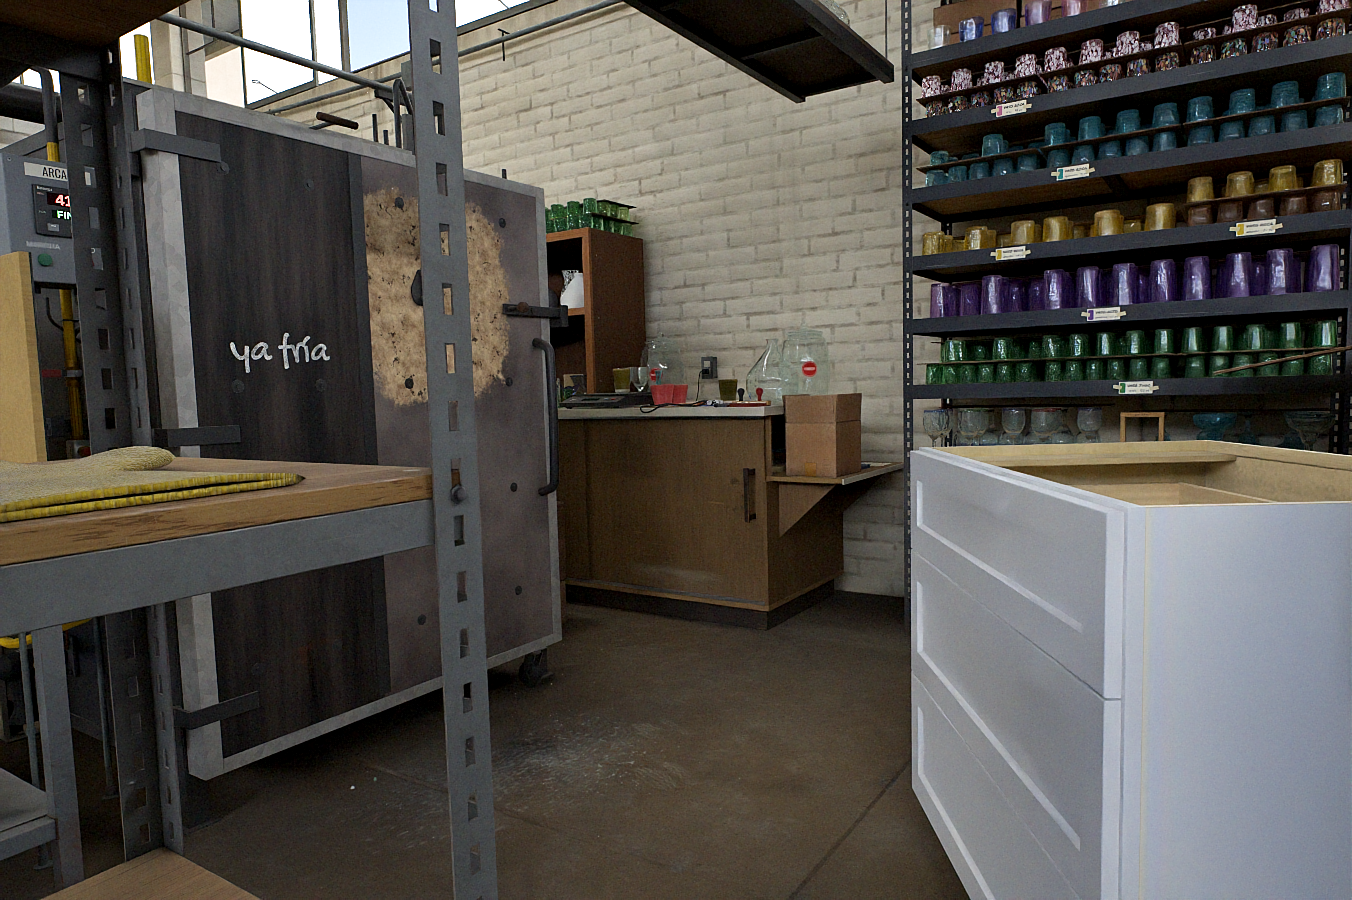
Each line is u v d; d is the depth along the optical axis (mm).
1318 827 968
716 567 3609
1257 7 2835
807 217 4119
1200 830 974
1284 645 952
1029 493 1179
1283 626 950
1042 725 1180
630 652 3305
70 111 799
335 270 2233
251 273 2046
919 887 1724
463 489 569
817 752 2366
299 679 2175
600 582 3933
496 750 2440
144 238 1916
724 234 4370
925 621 1799
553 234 4308
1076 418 3489
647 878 1783
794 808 2058
